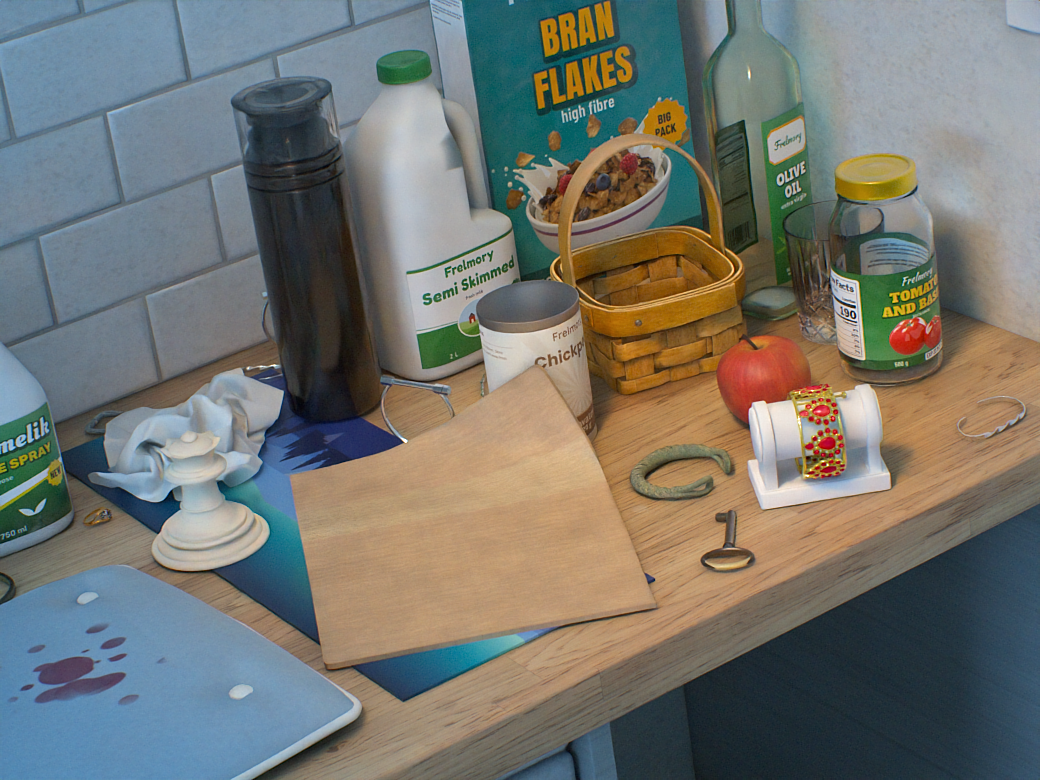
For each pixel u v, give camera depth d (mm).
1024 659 2143
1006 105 1962
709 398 2012
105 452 2064
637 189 2224
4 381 1897
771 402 1924
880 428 1825
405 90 2043
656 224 2245
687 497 1876
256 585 1840
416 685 1694
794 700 2450
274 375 2150
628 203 2224
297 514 1917
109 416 2125
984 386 1968
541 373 1916
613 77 2177
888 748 2350
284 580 1841
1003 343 2029
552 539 1832
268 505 1946
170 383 2170
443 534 1861
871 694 2342
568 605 1750
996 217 2015
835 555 1779
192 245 2151
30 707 1660
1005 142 1977
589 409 1965
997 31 1942
